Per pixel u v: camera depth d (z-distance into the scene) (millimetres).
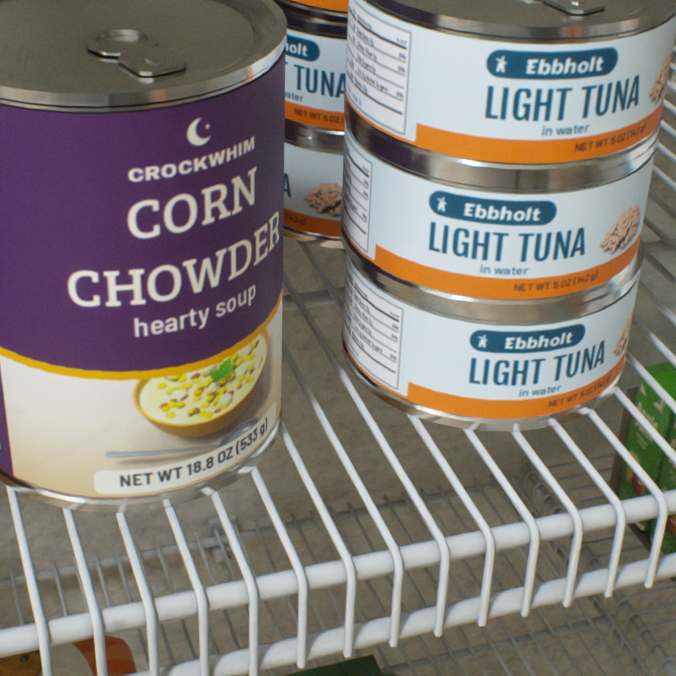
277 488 864
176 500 353
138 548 840
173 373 332
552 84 328
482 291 361
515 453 917
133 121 293
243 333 341
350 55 361
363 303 390
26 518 812
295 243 770
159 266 315
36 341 325
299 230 474
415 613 360
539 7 340
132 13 338
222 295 329
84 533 832
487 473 919
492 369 375
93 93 288
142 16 336
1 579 816
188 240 314
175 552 845
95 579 855
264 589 335
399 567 342
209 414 345
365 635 354
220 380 342
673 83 615
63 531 826
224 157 310
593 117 337
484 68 327
